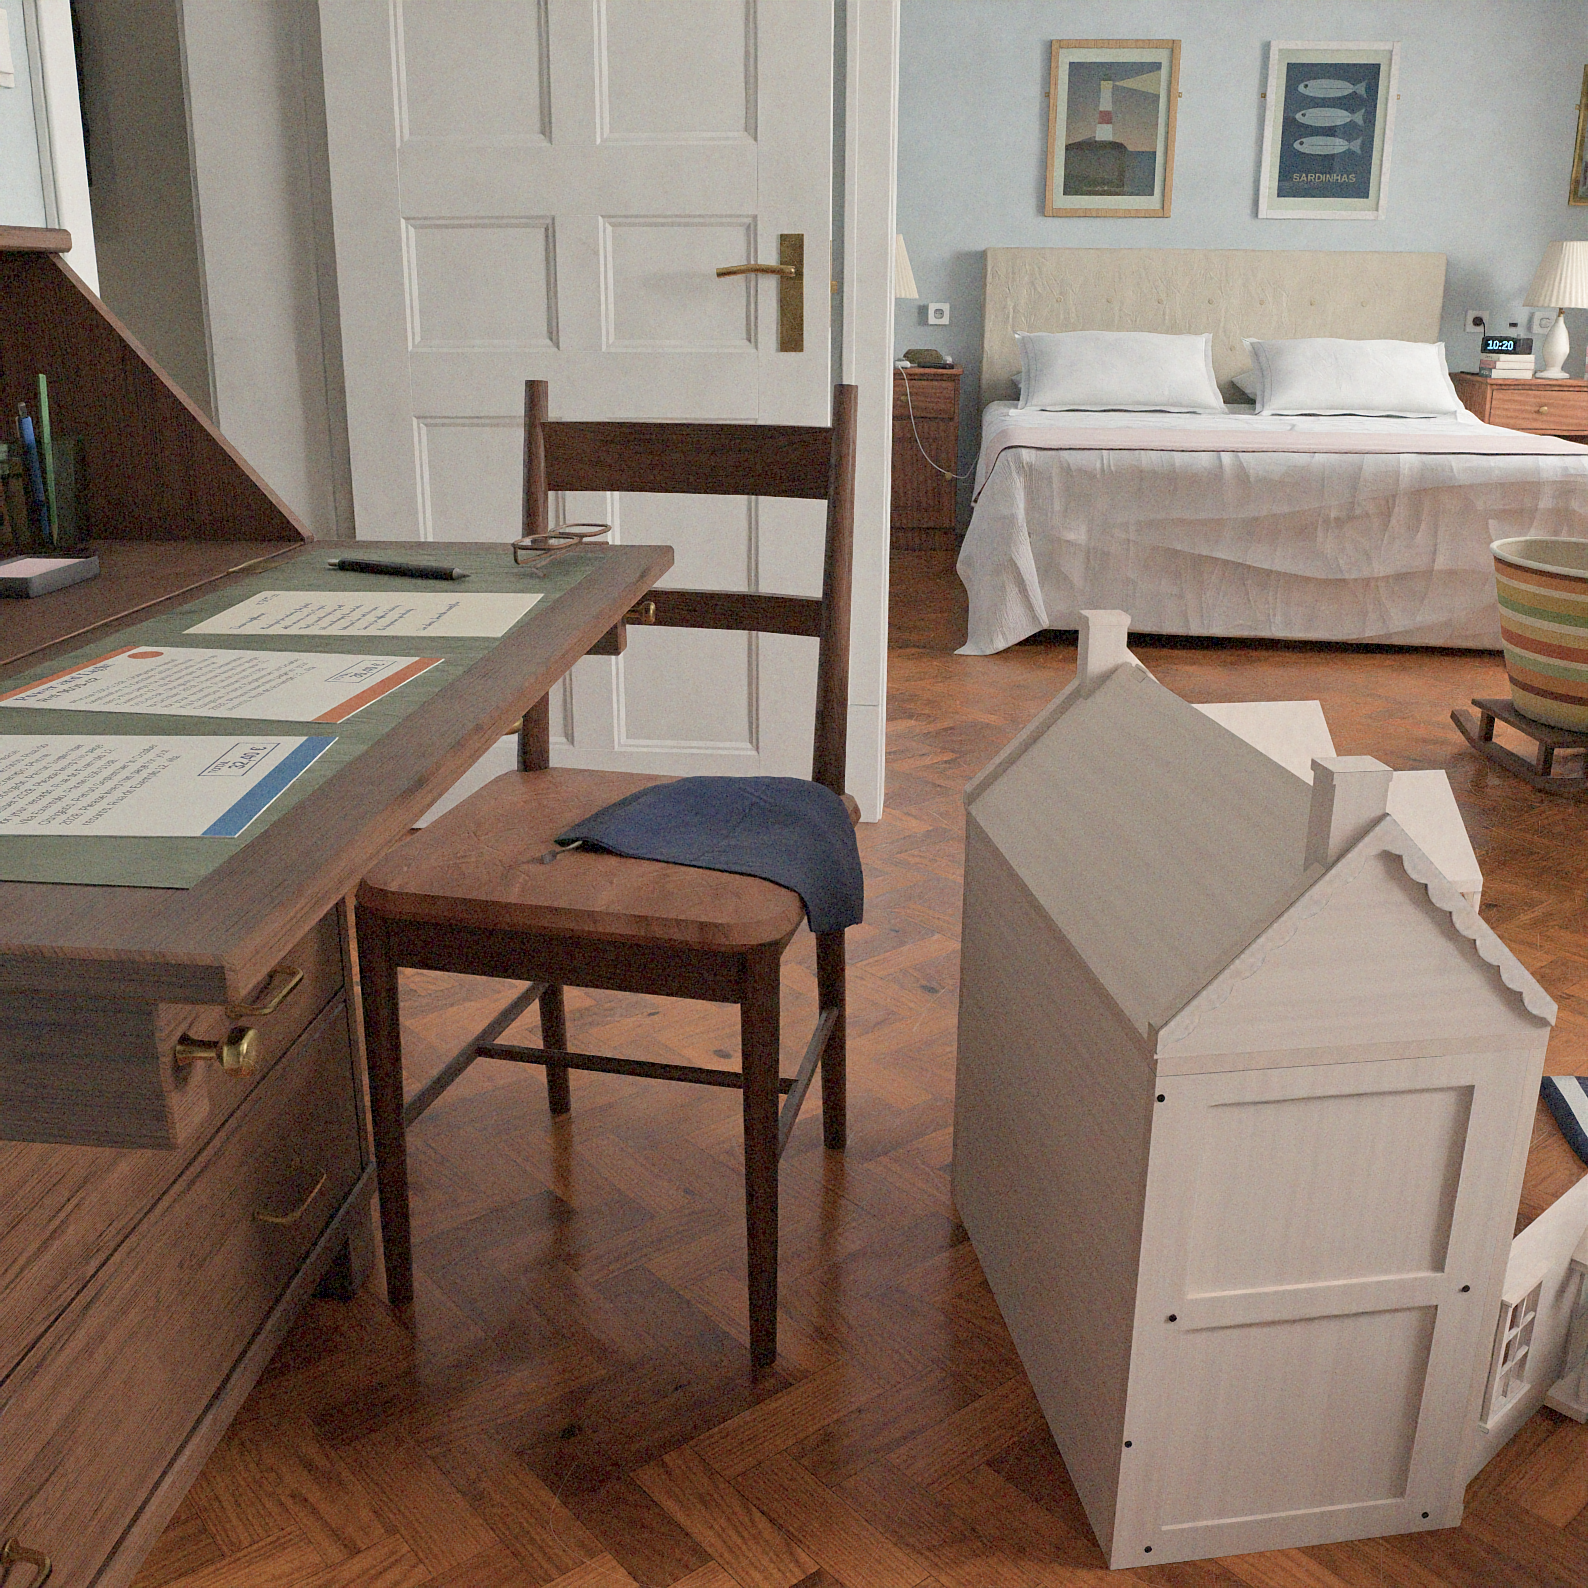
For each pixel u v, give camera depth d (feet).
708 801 5.071
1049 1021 4.418
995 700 12.759
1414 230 19.882
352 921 8.237
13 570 3.794
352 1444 4.467
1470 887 3.898
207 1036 3.991
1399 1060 3.658
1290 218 19.920
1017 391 20.676
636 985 4.565
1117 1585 3.976
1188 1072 3.588
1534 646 10.450
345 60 8.272
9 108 5.542
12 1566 3.135
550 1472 4.369
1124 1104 3.806
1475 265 19.936
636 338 8.606
